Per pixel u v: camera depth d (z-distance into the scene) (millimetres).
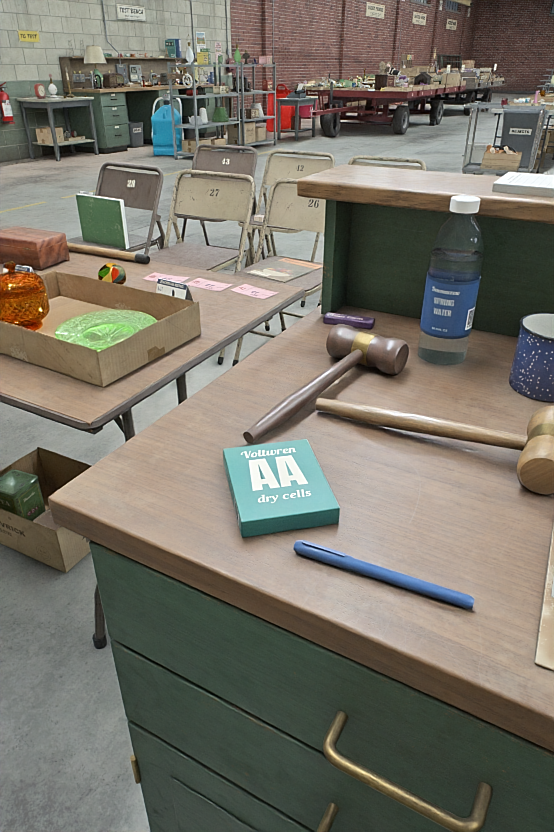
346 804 524
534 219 712
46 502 1934
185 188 2886
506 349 820
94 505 530
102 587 566
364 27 17784
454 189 766
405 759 452
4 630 1507
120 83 9473
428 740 428
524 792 403
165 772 691
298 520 497
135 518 515
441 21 23524
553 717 360
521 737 385
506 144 7296
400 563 469
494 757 402
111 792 1173
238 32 12674
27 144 8862
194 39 11416
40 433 2308
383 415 626
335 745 444
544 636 406
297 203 2645
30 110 8764
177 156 9145
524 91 27934
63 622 1529
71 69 8947
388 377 747
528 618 423
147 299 1297
